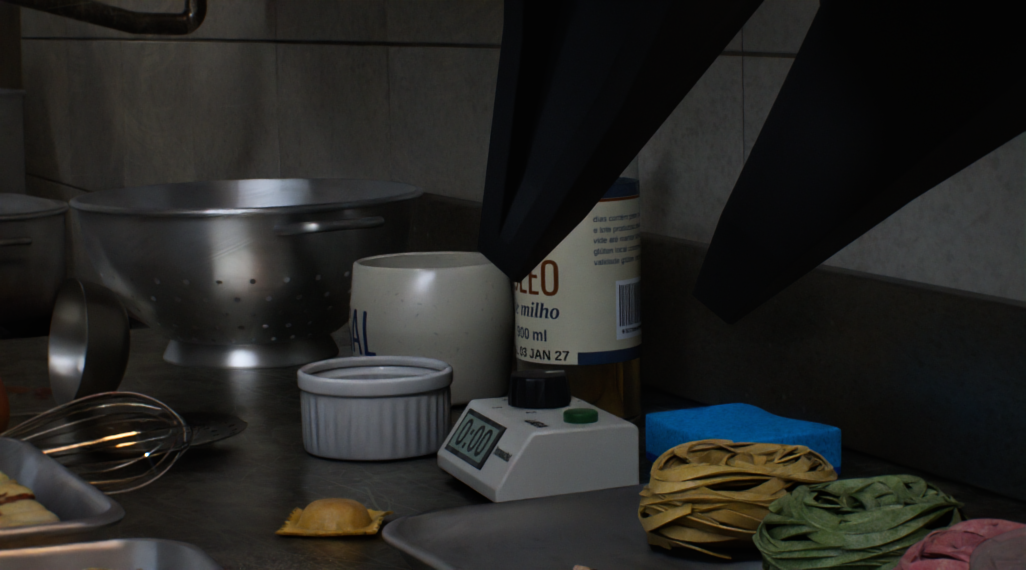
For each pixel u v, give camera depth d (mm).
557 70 354
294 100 2176
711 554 1024
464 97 1803
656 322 1485
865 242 1293
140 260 1567
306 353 1634
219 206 1780
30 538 906
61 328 1480
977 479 1169
